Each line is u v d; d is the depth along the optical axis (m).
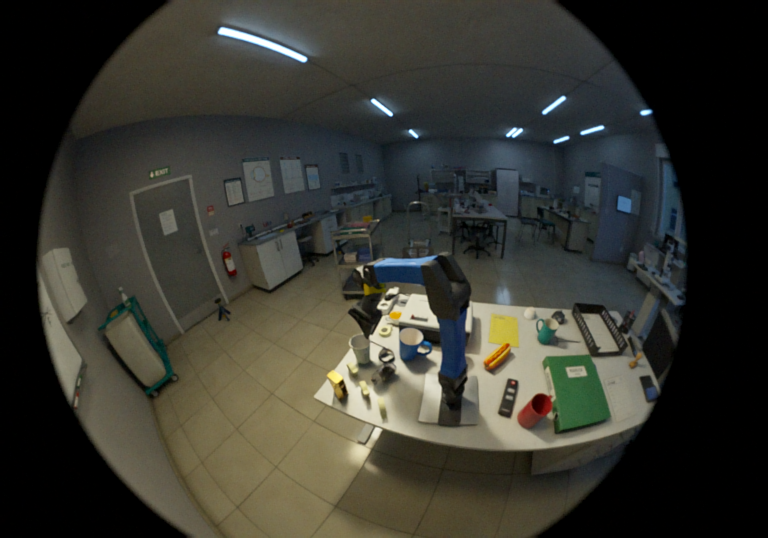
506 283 2.223
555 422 0.235
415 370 0.625
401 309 0.985
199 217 2.106
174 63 0.484
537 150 4.519
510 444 0.263
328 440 0.883
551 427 0.234
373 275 0.551
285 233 2.974
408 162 7.362
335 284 2.910
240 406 1.072
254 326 2.092
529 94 1.609
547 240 3.402
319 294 2.688
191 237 2.039
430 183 7.204
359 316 0.624
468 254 3.295
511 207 5.749
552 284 1.904
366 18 0.769
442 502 0.391
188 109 1.348
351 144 5.480
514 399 0.392
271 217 3.360
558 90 1.066
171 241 1.757
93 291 0.585
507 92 1.835
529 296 1.844
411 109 3.414
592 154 2.207
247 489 0.446
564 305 1.474
